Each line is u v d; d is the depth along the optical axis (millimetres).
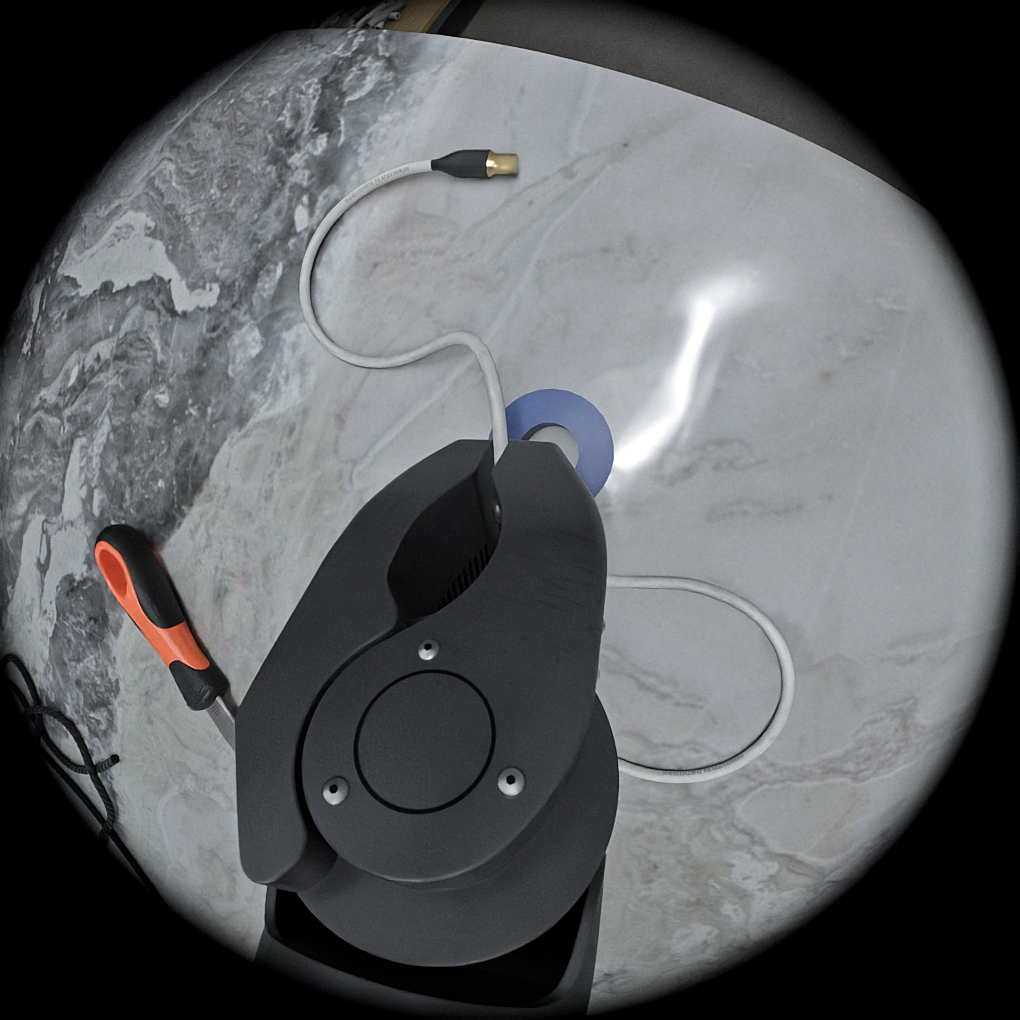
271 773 69
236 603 247
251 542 241
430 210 203
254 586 243
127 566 238
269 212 225
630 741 197
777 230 167
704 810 191
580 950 64
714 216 173
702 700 188
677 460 184
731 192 170
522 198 192
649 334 183
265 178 225
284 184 222
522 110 189
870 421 164
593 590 90
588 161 184
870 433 165
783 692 176
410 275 208
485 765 68
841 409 167
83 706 299
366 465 220
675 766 193
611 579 190
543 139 188
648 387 185
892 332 159
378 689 79
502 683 78
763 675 181
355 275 215
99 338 265
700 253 176
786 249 167
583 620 85
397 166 205
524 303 195
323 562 103
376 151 208
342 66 209
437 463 136
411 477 129
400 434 214
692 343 180
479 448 144
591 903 69
